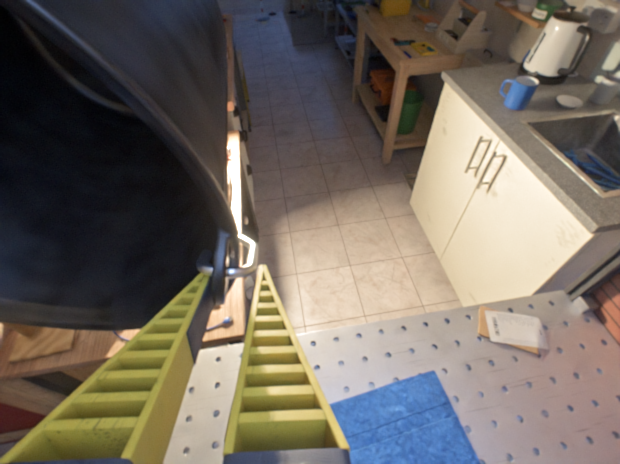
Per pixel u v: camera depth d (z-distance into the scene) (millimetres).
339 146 2526
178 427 590
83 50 97
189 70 180
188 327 150
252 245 243
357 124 2725
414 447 558
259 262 1822
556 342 675
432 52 1794
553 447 557
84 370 1075
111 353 772
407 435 570
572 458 546
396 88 1926
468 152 1311
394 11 2227
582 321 703
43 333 794
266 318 154
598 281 664
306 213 2062
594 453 550
